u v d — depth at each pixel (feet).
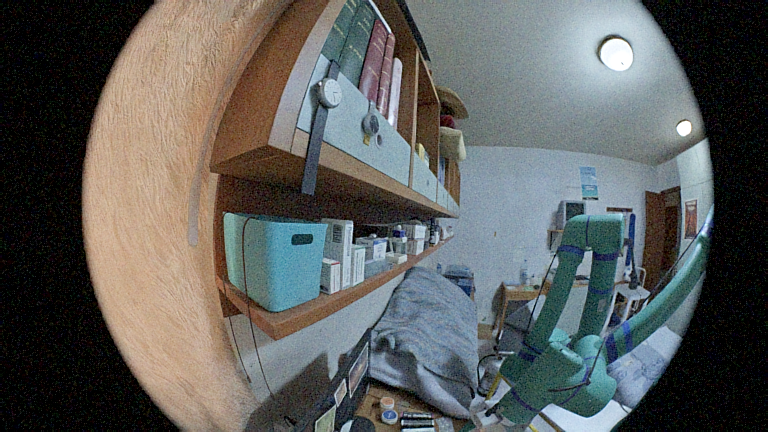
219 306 0.698
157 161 0.326
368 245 1.754
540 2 1.339
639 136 3.037
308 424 0.472
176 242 0.433
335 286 1.031
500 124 6.067
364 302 2.681
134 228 0.217
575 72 2.544
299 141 0.562
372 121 0.929
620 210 5.190
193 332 0.414
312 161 0.615
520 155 7.620
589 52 1.764
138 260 0.217
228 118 0.666
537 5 1.436
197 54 0.364
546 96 3.858
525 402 0.524
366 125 0.904
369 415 1.295
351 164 0.844
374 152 1.045
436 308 3.145
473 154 8.441
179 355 0.251
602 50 1.423
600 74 2.108
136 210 0.232
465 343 2.686
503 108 5.058
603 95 2.662
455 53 3.299
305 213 1.595
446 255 8.421
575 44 1.812
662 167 3.184
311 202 1.661
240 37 0.524
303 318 0.717
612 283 1.149
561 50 2.174
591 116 3.767
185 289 0.453
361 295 1.192
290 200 1.435
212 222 0.860
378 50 1.192
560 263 1.726
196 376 0.274
